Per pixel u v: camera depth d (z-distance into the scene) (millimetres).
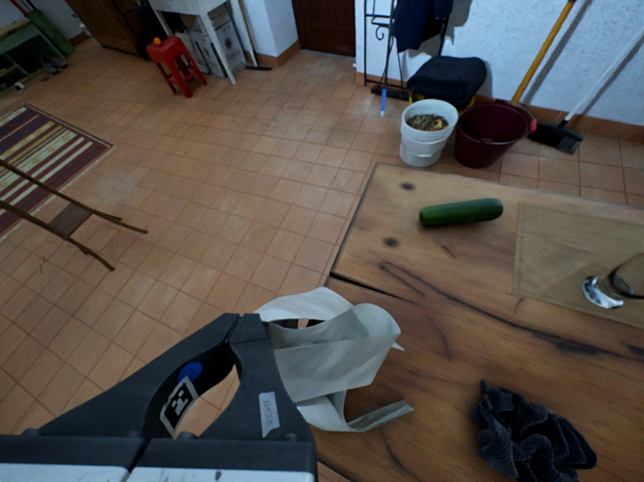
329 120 1942
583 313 379
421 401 360
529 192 493
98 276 1570
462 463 322
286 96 2205
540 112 1536
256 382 84
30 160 2400
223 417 73
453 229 482
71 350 1352
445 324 403
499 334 384
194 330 1290
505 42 1386
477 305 409
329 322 159
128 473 55
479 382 360
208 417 1086
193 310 1346
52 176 2201
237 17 2214
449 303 418
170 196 1824
